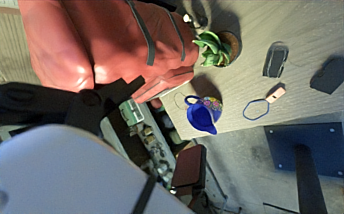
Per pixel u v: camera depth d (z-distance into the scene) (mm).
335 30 264
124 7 247
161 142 1365
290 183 1188
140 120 1369
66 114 57
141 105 1356
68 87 192
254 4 326
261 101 384
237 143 1379
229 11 363
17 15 333
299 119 987
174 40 330
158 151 1456
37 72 283
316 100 317
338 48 270
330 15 262
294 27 298
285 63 328
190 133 625
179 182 105
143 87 397
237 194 1624
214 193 1734
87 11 193
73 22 182
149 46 261
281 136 1090
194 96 484
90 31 190
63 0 181
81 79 185
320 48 285
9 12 317
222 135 1460
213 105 402
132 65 248
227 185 1676
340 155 906
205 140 1641
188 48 368
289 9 293
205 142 1653
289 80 335
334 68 268
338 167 934
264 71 347
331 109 306
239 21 357
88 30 189
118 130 1527
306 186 718
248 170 1410
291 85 336
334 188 1001
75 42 170
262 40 340
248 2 332
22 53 439
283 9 298
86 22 189
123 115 1406
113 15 227
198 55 432
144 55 263
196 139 1733
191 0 414
